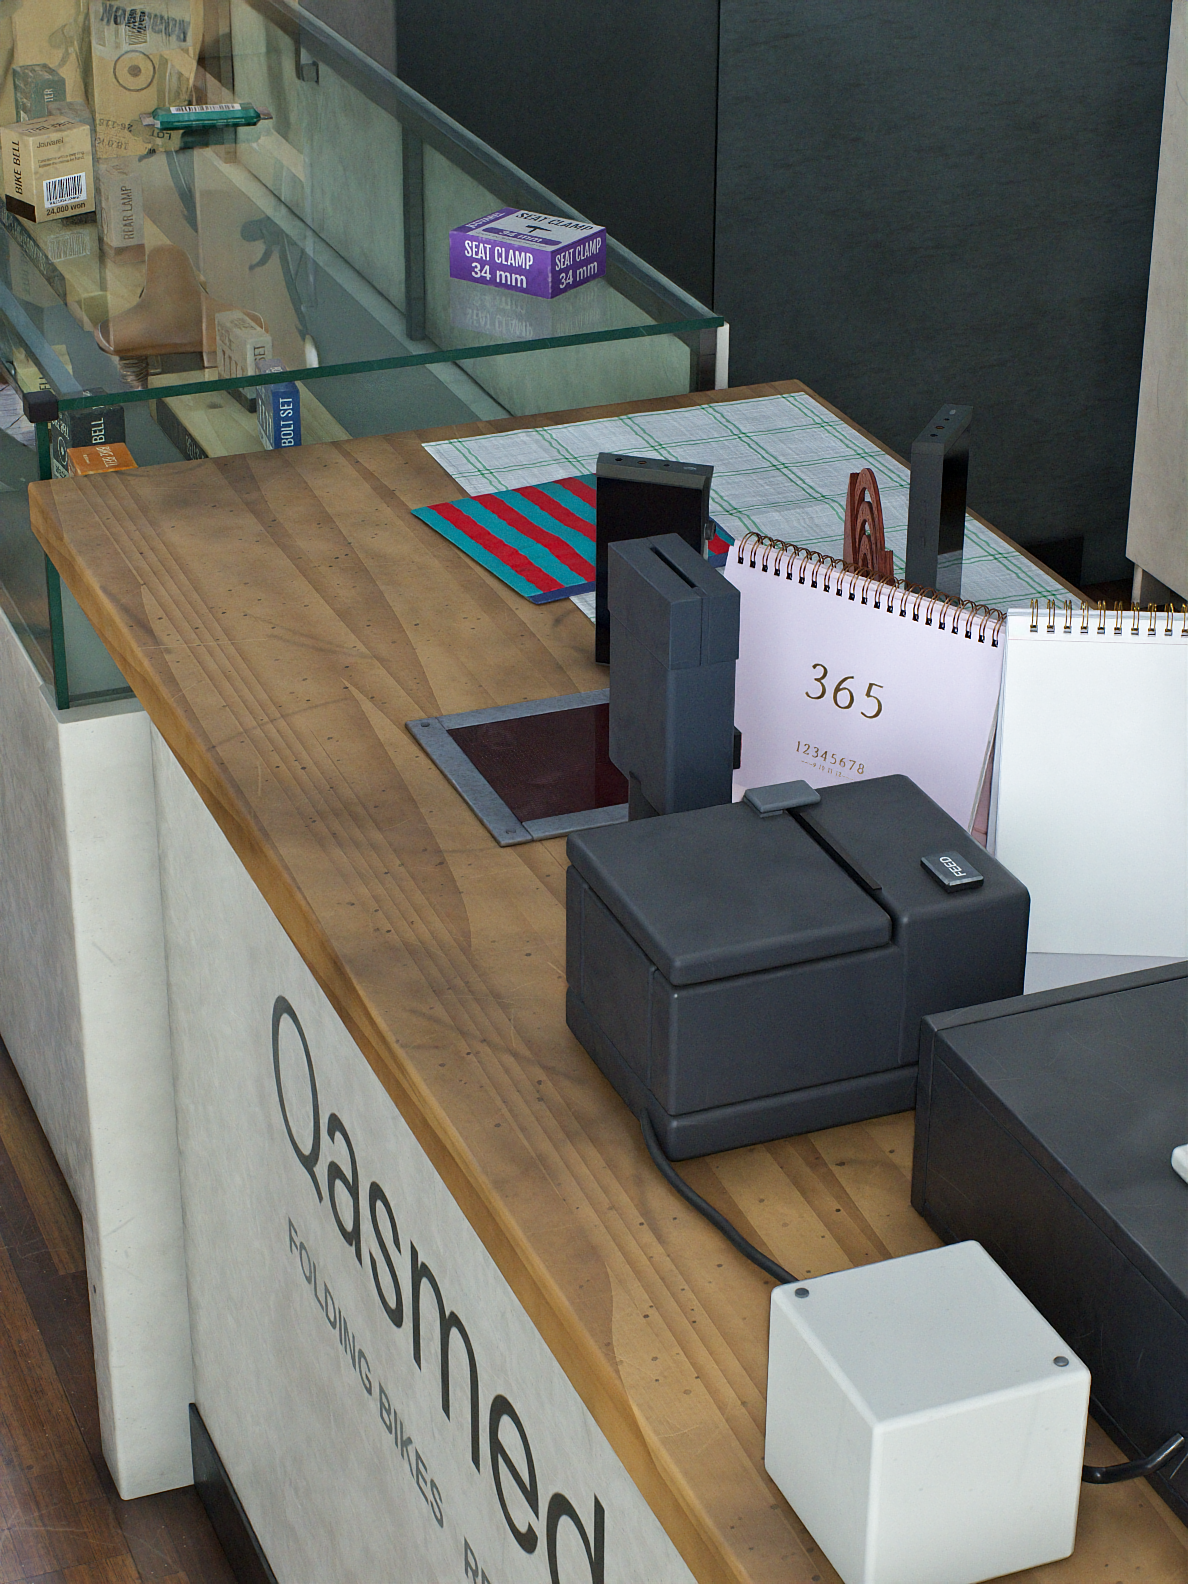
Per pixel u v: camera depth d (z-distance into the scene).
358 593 2.137
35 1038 3.217
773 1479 1.314
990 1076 1.404
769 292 4.155
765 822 1.590
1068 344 4.364
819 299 4.187
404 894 1.766
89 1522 2.731
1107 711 1.613
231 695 1.994
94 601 2.155
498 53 3.871
